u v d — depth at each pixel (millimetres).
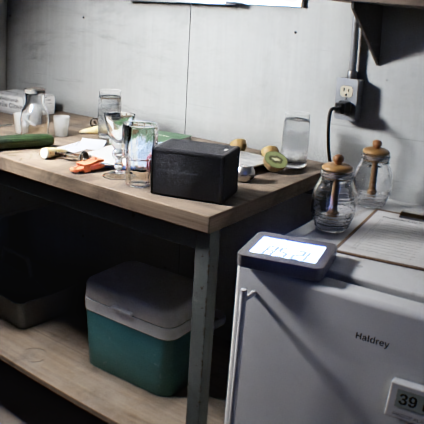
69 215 2337
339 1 1483
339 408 1046
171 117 1980
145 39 1998
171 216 1261
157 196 1314
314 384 1071
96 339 1729
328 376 1052
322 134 1681
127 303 1633
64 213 2353
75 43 2190
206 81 1882
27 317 1929
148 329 1602
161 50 1966
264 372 1134
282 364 1107
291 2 1660
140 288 1682
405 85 1523
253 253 1102
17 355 1779
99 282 1703
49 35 2266
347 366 1027
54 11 2234
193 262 2011
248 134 1821
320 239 1248
